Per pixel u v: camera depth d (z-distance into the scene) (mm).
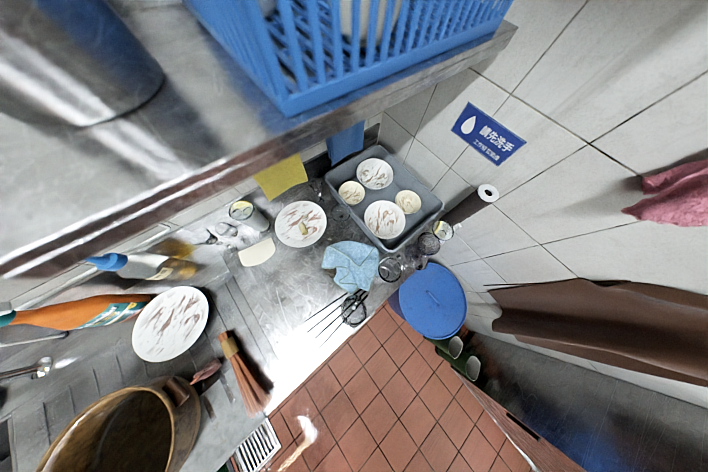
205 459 413
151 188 130
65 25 116
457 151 567
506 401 765
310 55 217
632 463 452
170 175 136
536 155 417
